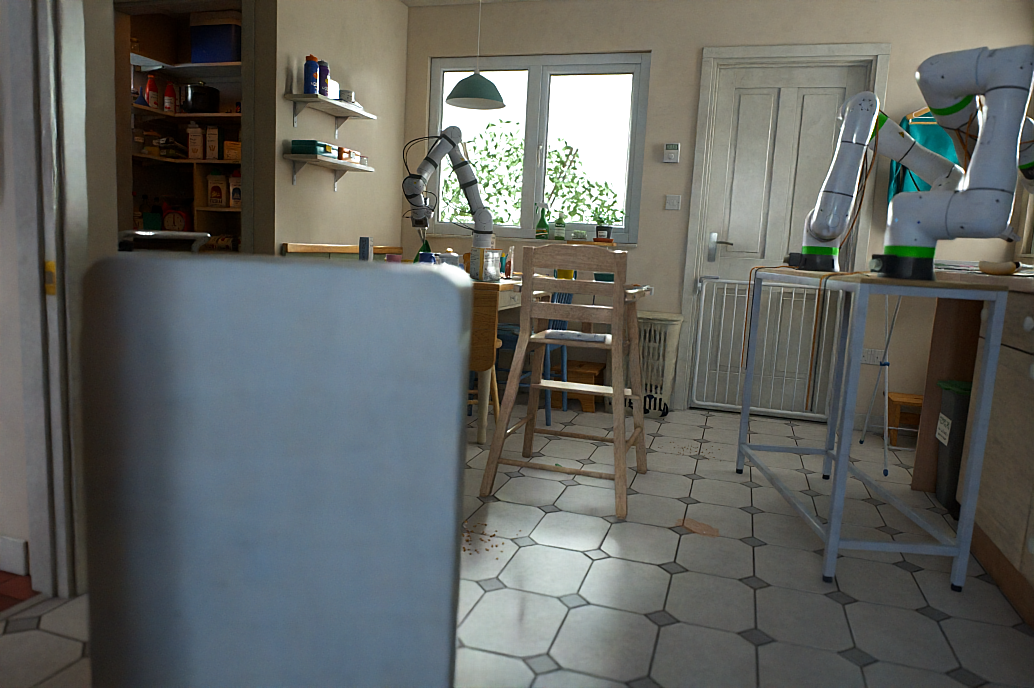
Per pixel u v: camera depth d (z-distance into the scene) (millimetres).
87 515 1024
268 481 1020
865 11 3784
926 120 3690
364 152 4195
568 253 2574
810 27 3871
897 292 1962
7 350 1808
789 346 4177
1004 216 1889
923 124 3705
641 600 1923
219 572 1038
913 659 1699
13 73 1626
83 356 992
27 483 1762
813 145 4016
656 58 4128
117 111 3699
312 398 1004
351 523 1030
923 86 2074
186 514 1025
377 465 1019
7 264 1775
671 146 4136
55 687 1426
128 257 974
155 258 979
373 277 982
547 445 3388
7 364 1814
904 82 3768
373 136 4277
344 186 4022
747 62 4006
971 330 2863
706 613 1871
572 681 1545
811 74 3973
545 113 4418
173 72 4933
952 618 1908
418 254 3713
